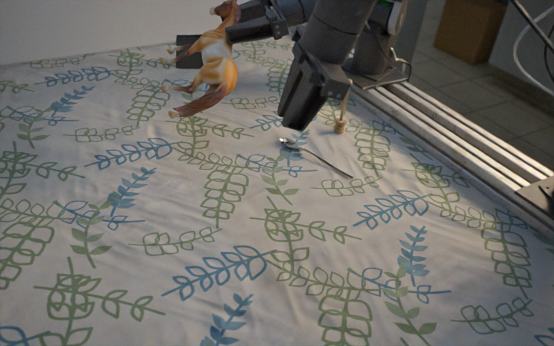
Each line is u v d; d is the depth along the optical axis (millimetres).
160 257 761
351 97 1195
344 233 840
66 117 1025
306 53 650
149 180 897
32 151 929
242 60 1300
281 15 902
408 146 1062
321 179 947
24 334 641
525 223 904
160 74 1201
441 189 958
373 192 931
